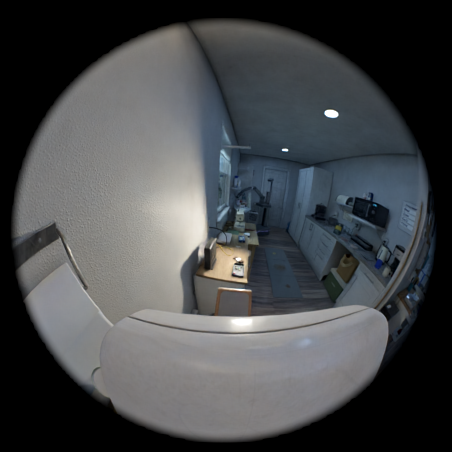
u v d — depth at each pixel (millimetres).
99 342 65
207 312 952
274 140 1962
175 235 548
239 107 1015
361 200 999
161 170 372
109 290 204
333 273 1441
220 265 869
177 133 394
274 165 3469
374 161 752
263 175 3655
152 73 123
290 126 1238
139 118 199
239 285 745
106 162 166
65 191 89
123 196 243
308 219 2436
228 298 154
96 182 157
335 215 1995
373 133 372
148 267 372
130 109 155
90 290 148
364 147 751
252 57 243
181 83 261
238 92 722
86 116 62
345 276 1191
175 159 438
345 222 1702
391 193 552
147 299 358
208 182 918
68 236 107
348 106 325
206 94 494
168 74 175
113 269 226
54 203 69
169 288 519
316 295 1442
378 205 688
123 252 262
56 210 75
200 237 913
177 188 504
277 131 1525
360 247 1062
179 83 252
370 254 870
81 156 100
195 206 741
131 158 234
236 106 998
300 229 2820
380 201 800
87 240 154
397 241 476
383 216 694
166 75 172
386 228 700
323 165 2396
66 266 68
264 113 1069
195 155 607
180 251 614
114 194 214
